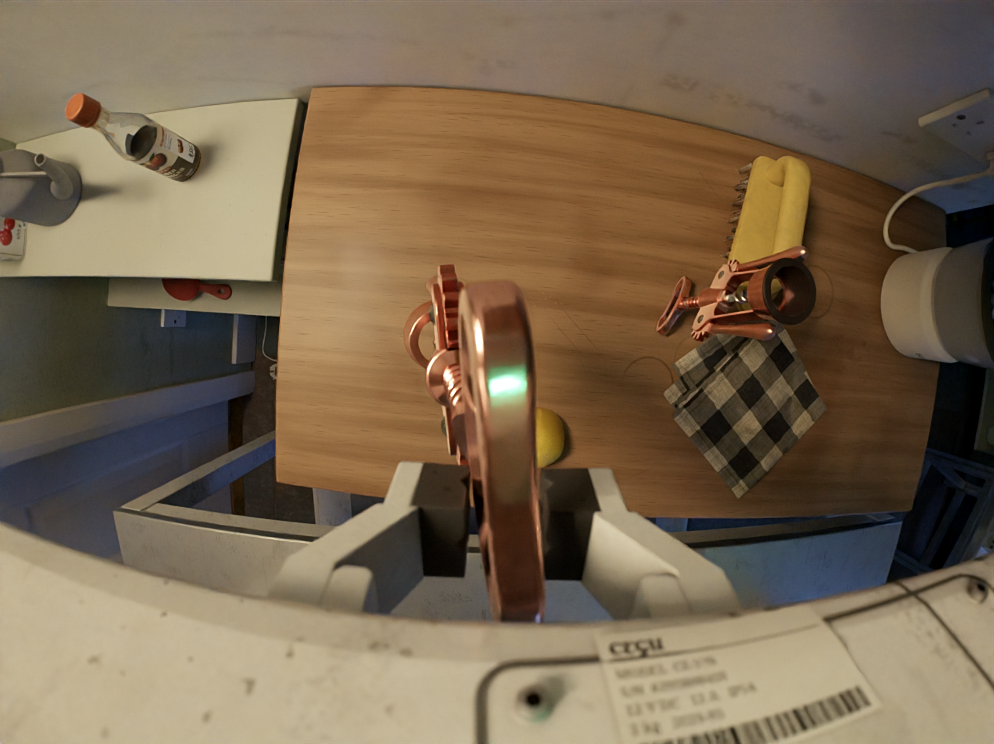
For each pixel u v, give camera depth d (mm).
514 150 398
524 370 58
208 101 400
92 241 418
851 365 426
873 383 429
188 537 464
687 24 253
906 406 433
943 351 347
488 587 79
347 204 400
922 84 221
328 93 387
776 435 426
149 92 357
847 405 430
